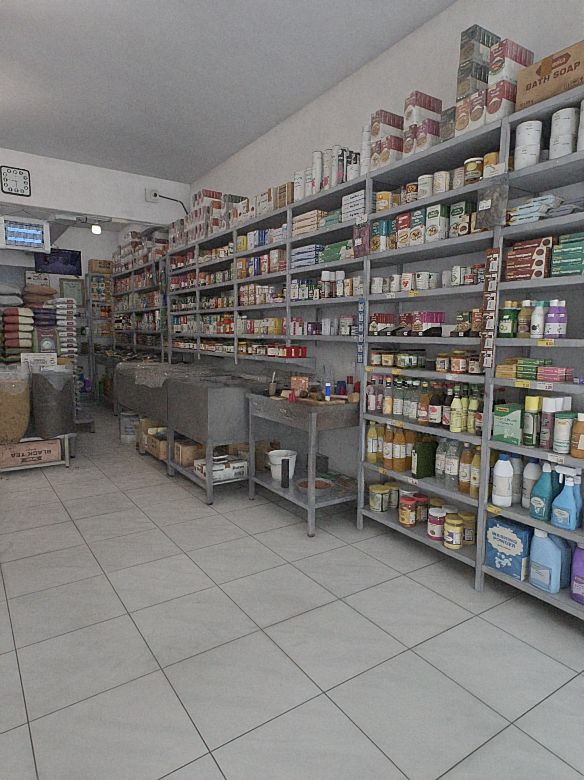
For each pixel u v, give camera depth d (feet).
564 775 4.924
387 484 10.758
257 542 10.046
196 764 4.961
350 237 11.789
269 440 16.012
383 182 10.203
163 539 10.165
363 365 10.350
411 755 5.090
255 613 7.534
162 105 13.442
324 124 12.714
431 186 8.816
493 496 7.965
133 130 15.123
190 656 6.548
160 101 13.216
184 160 17.634
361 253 9.930
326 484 11.268
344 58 11.084
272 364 15.586
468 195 8.209
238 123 14.489
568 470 6.964
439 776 4.867
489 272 7.660
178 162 17.850
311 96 12.821
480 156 8.729
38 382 14.900
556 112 6.907
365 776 4.849
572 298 7.737
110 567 8.968
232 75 11.843
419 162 9.023
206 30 10.144
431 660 6.523
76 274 25.297
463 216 8.140
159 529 10.674
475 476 8.215
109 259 30.414
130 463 15.968
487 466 8.001
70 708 5.680
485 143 8.145
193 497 12.735
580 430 6.760
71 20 9.944
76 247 29.357
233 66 11.453
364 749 5.149
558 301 7.145
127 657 6.530
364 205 10.168
